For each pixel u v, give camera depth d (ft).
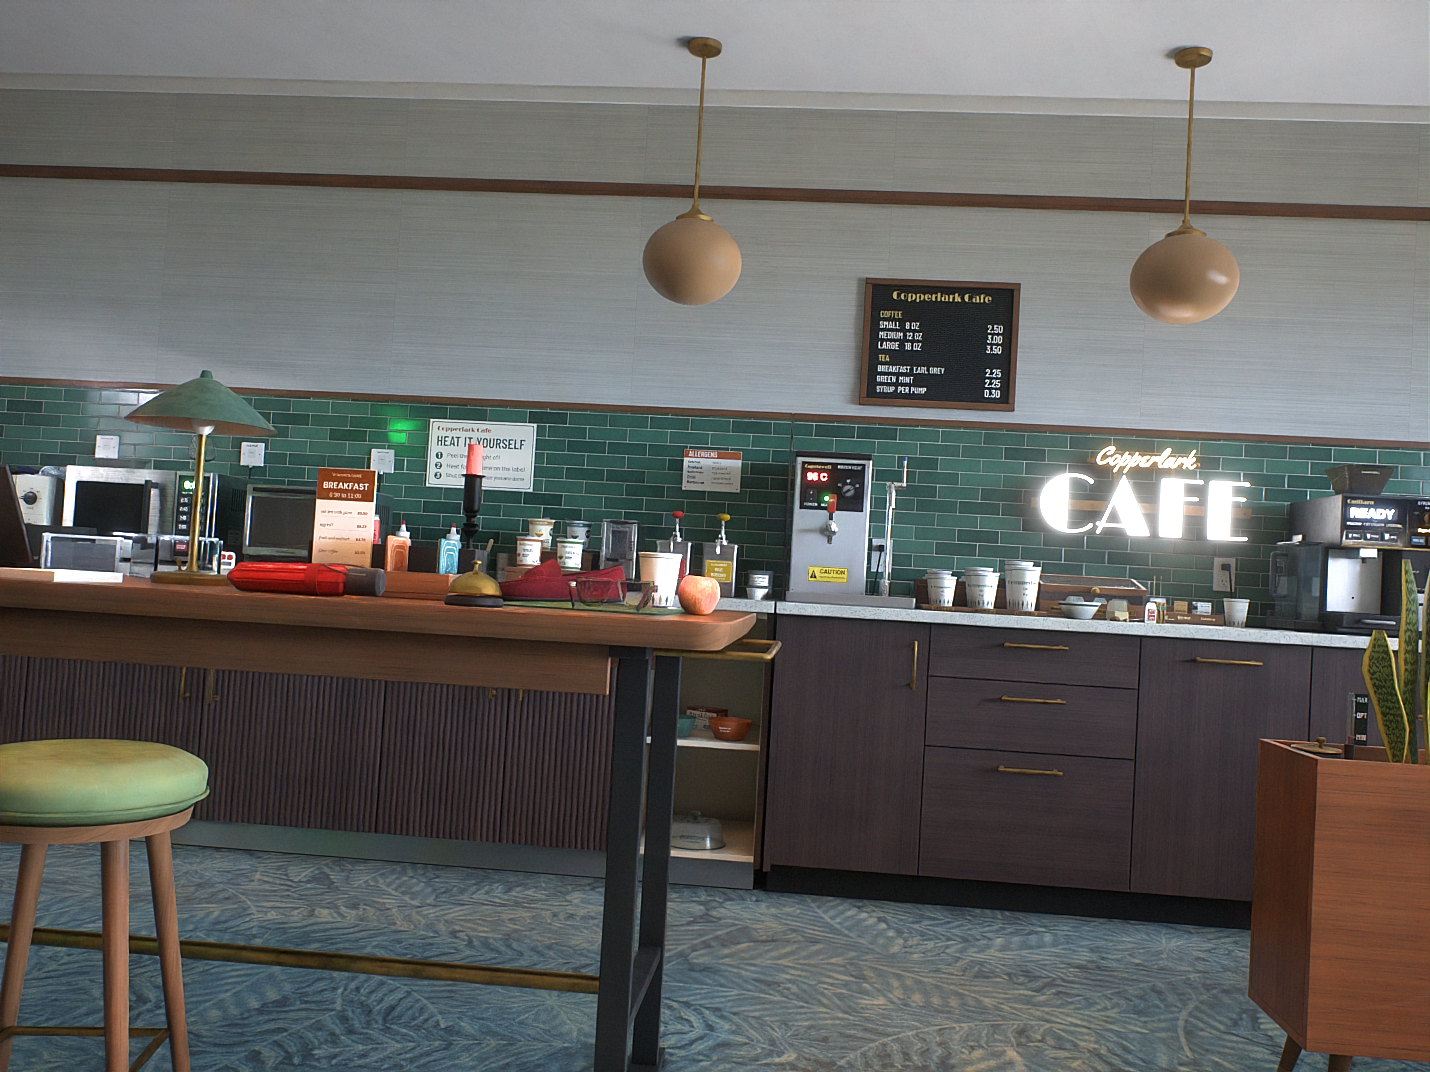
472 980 6.950
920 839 11.976
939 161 14.210
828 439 14.148
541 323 14.523
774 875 12.326
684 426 14.294
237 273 14.864
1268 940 7.796
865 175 14.275
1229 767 11.763
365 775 12.470
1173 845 11.775
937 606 12.090
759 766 12.205
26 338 15.055
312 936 10.001
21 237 15.116
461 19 12.889
